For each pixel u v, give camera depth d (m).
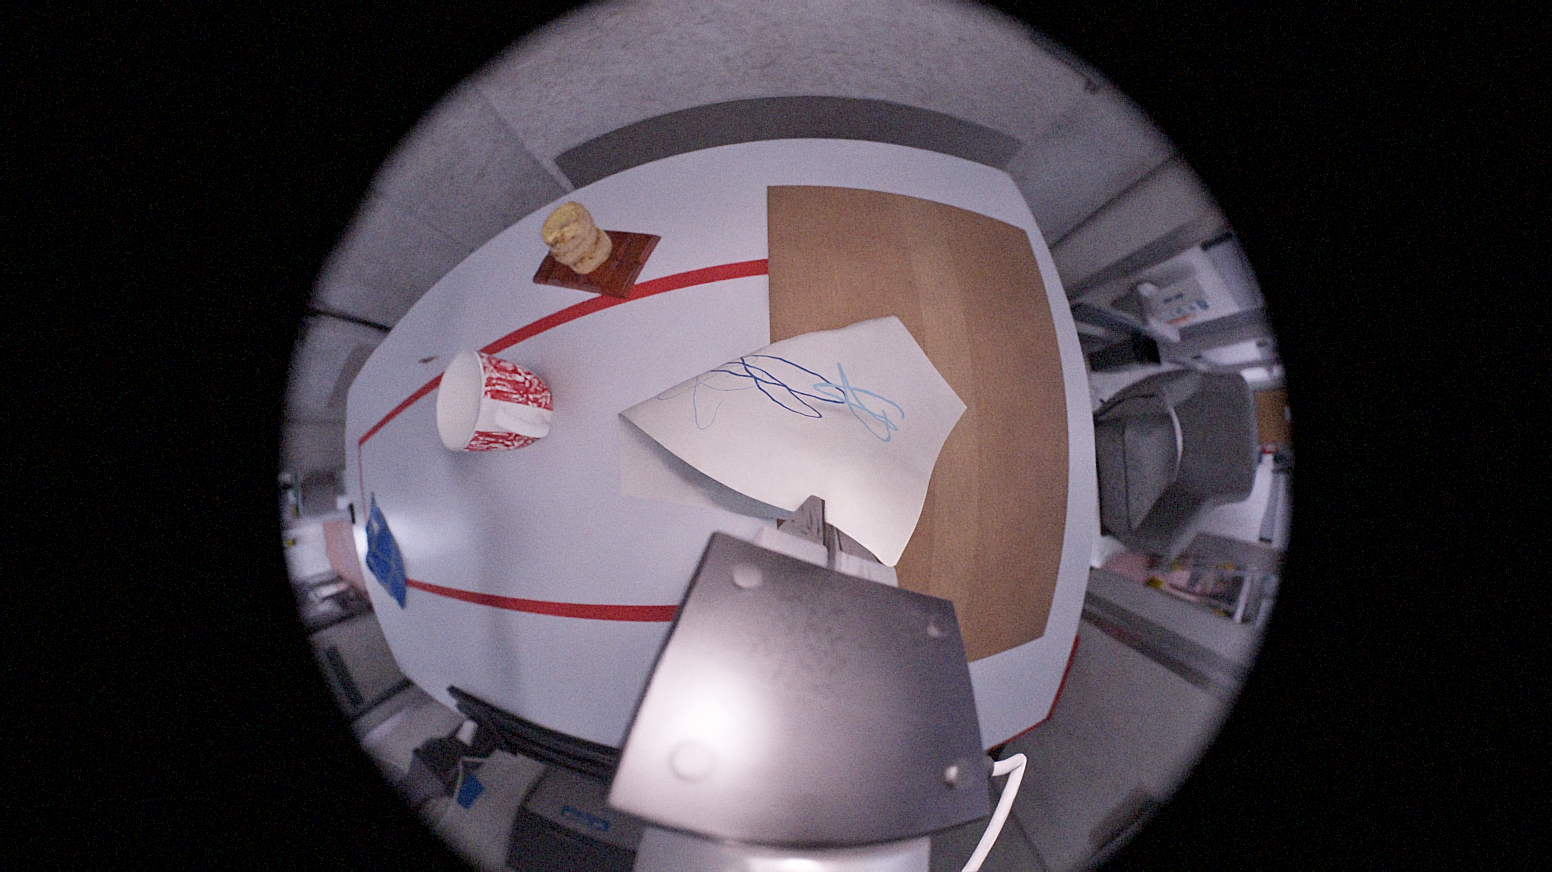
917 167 0.218
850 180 0.220
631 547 0.237
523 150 0.202
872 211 0.219
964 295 0.224
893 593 0.065
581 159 0.261
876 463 0.145
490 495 0.232
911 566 0.236
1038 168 0.318
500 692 0.247
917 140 0.310
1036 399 0.230
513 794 0.475
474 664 0.245
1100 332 0.831
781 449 0.143
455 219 0.241
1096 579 0.858
